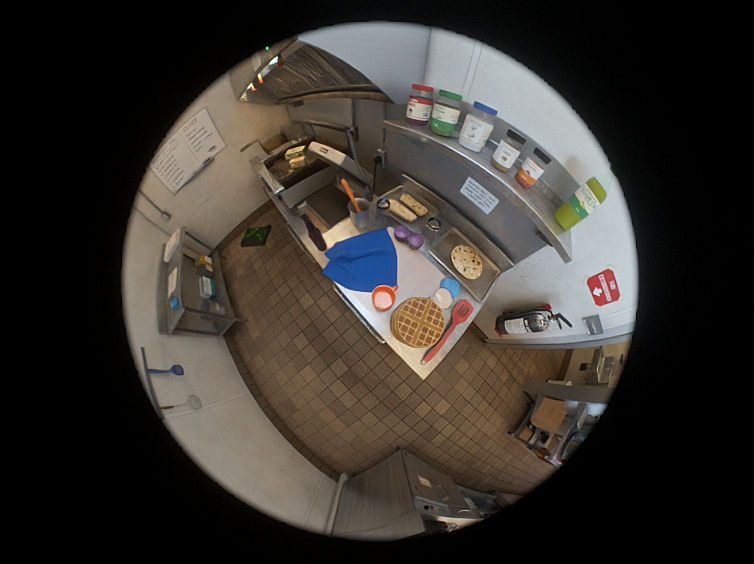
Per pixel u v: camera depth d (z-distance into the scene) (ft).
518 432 2.829
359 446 3.333
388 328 1.957
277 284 5.124
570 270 1.186
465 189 1.992
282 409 3.604
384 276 2.195
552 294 1.646
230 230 5.367
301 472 1.995
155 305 1.303
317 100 2.238
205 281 3.655
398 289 2.144
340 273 2.188
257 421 2.600
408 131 1.232
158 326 1.215
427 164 2.169
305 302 4.951
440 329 1.515
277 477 1.336
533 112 0.457
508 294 2.595
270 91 1.803
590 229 0.673
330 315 4.840
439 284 2.191
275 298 4.940
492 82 0.480
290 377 4.052
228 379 2.843
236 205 4.834
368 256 2.298
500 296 2.830
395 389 4.113
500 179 0.956
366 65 0.578
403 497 1.218
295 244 5.734
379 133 2.270
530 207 0.875
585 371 2.101
